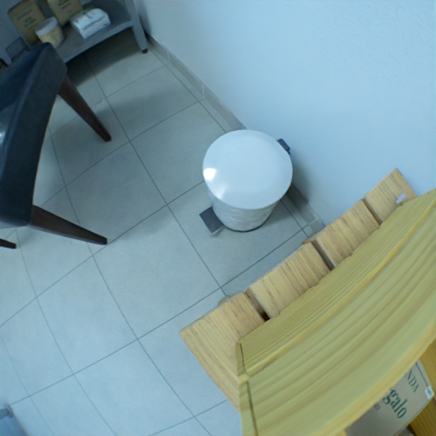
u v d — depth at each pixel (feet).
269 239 2.359
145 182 2.545
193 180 2.539
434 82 0.573
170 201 2.480
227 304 0.816
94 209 2.472
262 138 1.623
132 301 2.206
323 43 0.925
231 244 2.351
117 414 1.852
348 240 0.868
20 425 1.662
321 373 0.300
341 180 1.532
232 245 2.349
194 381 1.986
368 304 0.398
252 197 1.515
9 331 2.055
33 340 2.047
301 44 1.050
